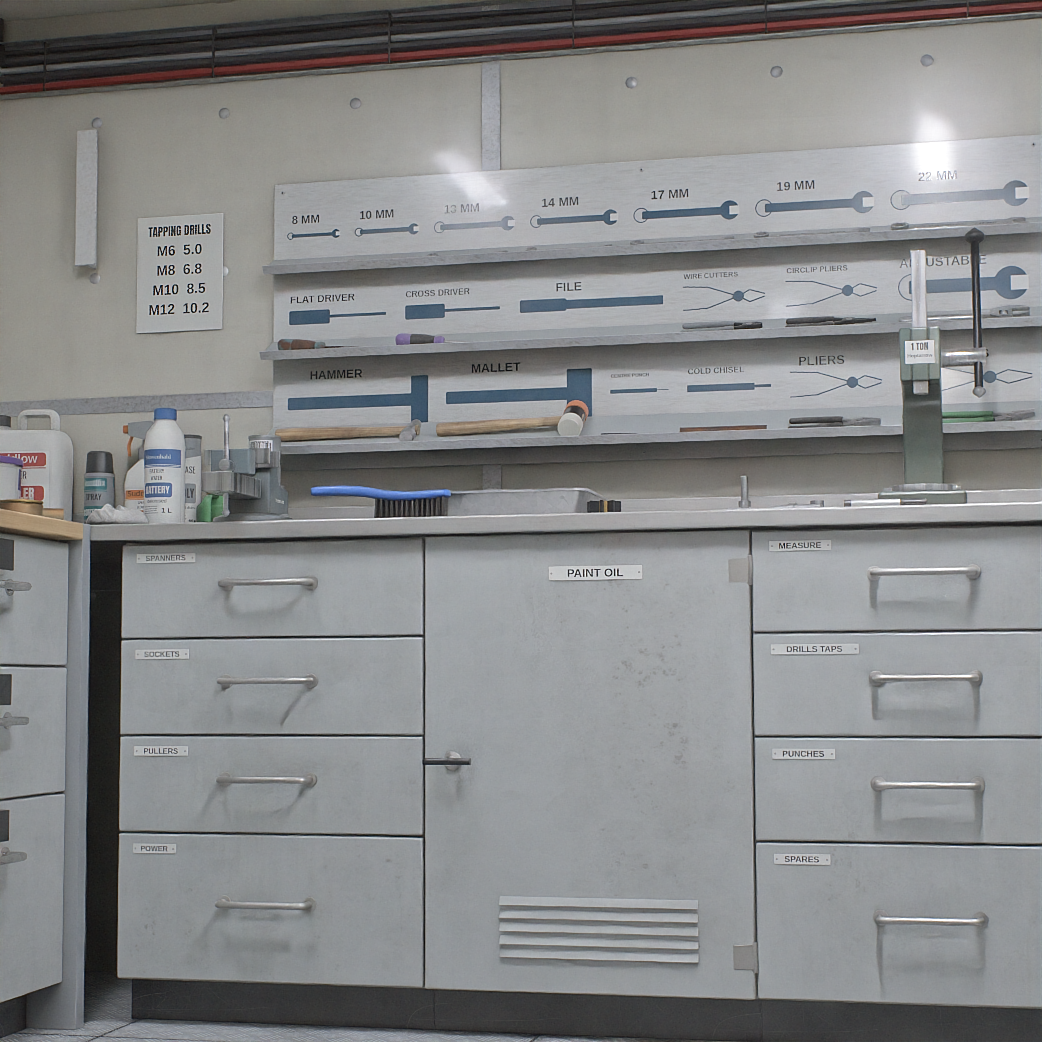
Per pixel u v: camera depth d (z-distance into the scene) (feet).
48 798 10.924
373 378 13.146
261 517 11.383
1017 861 10.113
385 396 13.114
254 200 13.500
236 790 11.124
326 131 13.418
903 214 12.416
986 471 12.219
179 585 11.303
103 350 13.672
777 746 10.443
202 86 13.658
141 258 13.640
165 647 11.292
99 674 13.485
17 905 10.539
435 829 10.838
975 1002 10.105
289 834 11.099
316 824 10.998
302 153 13.446
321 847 10.981
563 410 12.825
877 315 12.377
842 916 10.294
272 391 13.347
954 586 10.297
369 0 13.422
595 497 11.652
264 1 13.601
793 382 12.492
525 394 12.892
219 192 13.565
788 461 12.509
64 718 11.141
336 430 12.890
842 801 10.341
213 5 13.688
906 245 12.396
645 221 12.798
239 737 11.148
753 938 10.393
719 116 12.792
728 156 12.707
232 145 13.571
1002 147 12.307
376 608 11.018
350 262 13.012
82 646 11.222
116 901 13.323
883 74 12.566
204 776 11.175
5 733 10.450
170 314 13.556
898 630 10.379
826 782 10.368
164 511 12.116
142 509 13.157
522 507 11.367
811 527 10.572
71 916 11.090
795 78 12.696
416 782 10.884
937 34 12.507
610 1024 10.759
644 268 12.776
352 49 13.347
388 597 11.007
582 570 10.757
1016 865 10.113
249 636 11.187
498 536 10.889
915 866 10.229
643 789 10.589
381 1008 11.063
